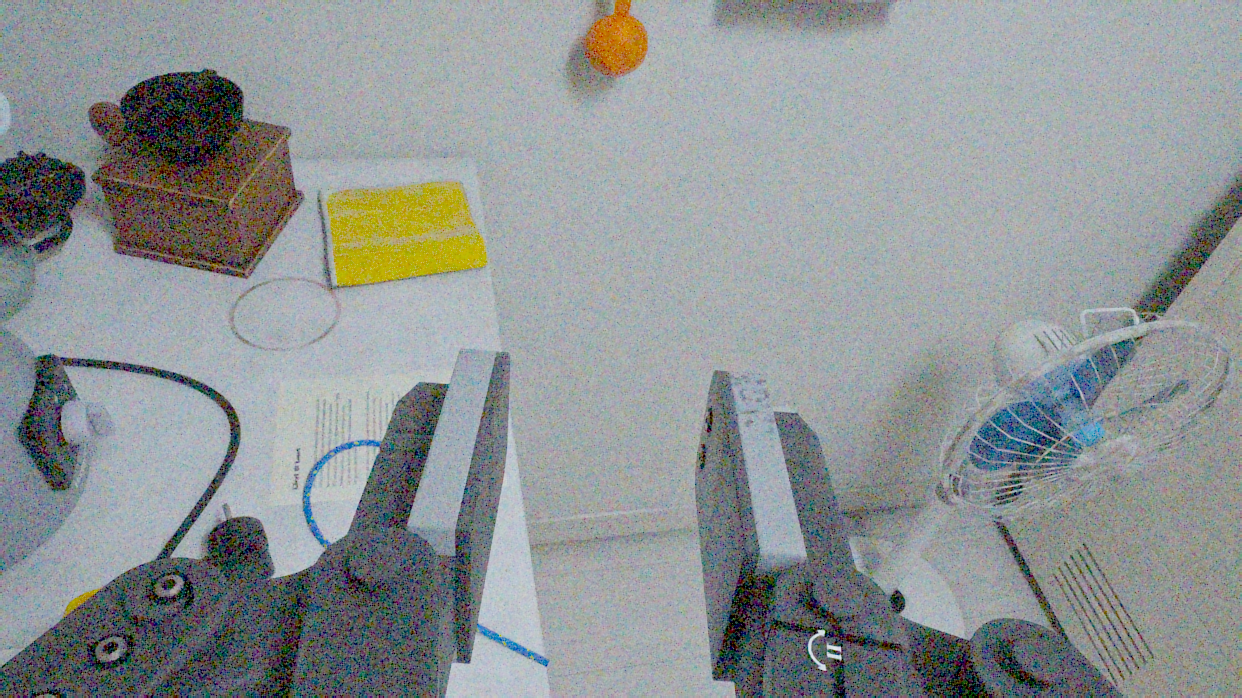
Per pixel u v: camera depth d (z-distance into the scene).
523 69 0.919
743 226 1.146
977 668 0.080
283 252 0.831
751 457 0.104
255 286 0.794
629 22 0.856
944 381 1.502
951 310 1.361
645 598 1.574
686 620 1.554
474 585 0.099
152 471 0.647
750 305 1.262
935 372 1.477
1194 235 1.342
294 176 0.915
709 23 0.922
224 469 0.648
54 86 0.833
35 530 0.570
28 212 0.778
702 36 0.931
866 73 1.006
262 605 0.084
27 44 0.799
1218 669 1.273
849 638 0.081
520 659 0.584
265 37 0.840
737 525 0.096
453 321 0.796
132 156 0.764
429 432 0.109
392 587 0.081
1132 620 1.432
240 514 0.632
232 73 0.860
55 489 0.575
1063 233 1.279
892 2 0.945
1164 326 0.946
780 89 1.000
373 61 0.880
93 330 0.734
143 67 0.837
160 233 0.781
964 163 1.139
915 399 1.526
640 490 1.569
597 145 1.008
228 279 0.797
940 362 1.459
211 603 0.077
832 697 0.075
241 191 0.754
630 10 0.894
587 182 1.044
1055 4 0.985
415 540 0.086
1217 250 1.242
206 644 0.075
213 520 0.625
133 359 0.718
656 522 1.647
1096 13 1.005
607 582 1.586
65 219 0.747
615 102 0.971
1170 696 1.362
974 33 0.994
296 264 0.822
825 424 1.528
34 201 0.786
